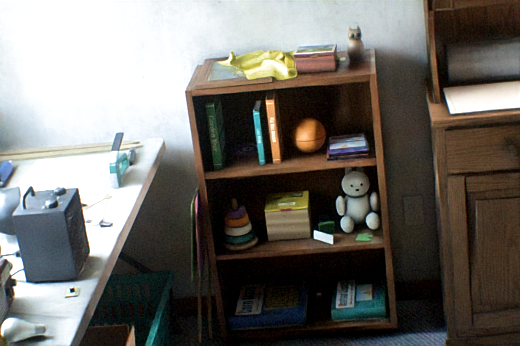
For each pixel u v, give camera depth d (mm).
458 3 3601
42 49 4118
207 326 4351
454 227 3755
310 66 3793
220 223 4198
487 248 3776
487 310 3865
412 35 3995
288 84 3757
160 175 4258
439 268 4305
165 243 4356
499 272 3803
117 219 3467
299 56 3784
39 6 4062
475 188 3701
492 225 3745
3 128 4240
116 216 3490
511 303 3849
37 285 3095
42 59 4132
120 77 4134
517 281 3810
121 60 4111
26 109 4206
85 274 3125
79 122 4208
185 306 4432
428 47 3826
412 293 4338
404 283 4325
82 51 4110
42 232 3042
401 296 4346
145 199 4297
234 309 4168
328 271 4323
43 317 2911
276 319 4099
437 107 3709
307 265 4320
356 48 3877
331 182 4194
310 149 3942
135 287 4198
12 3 4065
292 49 4048
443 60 3986
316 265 4318
